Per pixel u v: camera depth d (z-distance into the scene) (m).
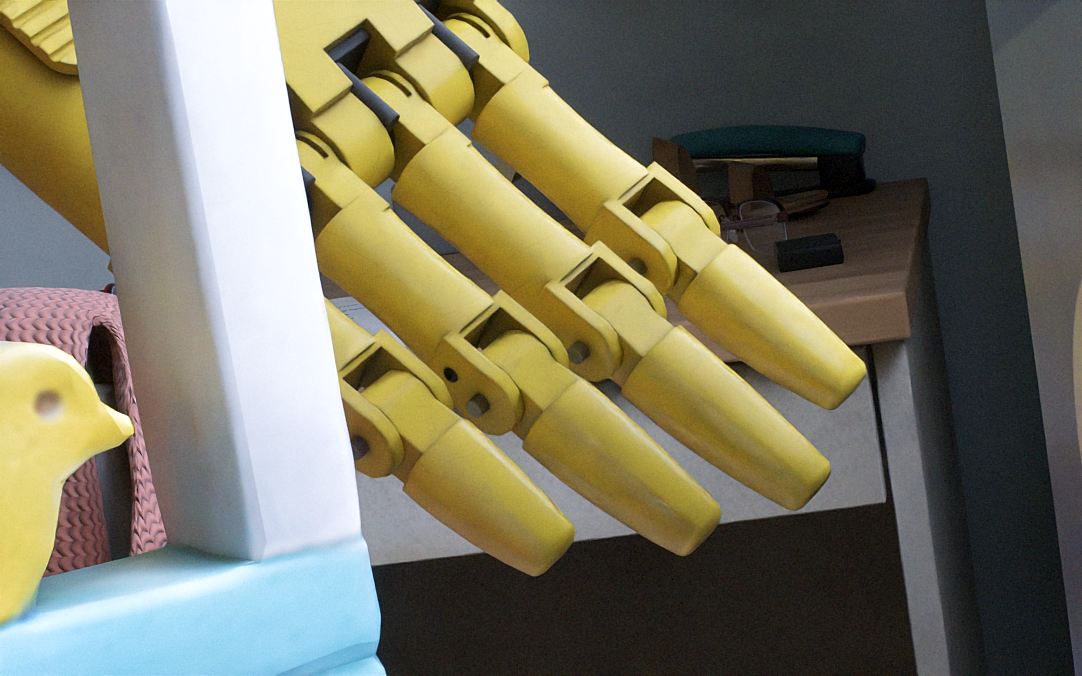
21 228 2.172
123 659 0.220
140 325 0.236
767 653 2.067
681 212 0.448
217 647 0.224
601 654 2.086
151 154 0.227
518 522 0.405
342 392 0.409
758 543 2.056
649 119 2.088
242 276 0.224
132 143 0.230
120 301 0.239
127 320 0.238
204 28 0.222
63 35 0.415
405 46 0.445
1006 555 2.097
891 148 2.065
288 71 0.432
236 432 0.224
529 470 1.513
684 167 1.946
